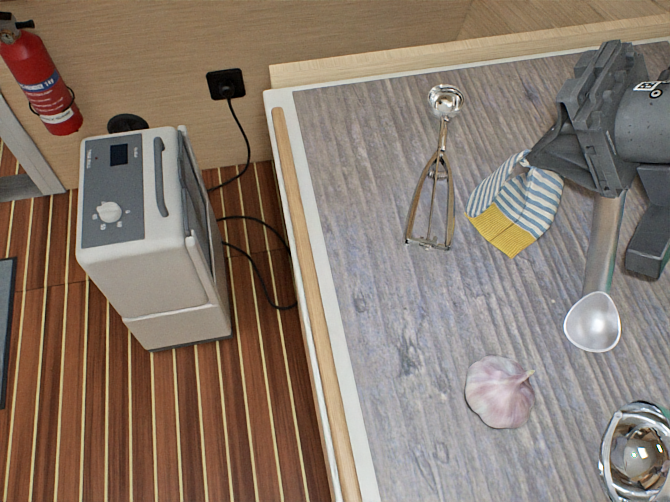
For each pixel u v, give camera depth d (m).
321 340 0.477
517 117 0.634
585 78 0.395
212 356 1.307
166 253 0.953
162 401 1.253
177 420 1.232
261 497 1.154
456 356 0.491
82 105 1.311
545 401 0.471
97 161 1.020
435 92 0.627
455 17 1.301
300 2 1.190
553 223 0.561
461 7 1.280
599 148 0.401
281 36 1.254
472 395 0.443
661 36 0.710
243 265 1.429
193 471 1.179
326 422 0.464
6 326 1.336
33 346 1.317
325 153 0.606
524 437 0.456
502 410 0.431
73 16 1.119
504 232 0.549
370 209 0.569
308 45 1.289
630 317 0.510
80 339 1.326
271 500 1.151
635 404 0.433
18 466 1.182
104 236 0.939
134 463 1.186
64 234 1.474
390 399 0.471
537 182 0.524
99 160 1.021
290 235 0.556
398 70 0.674
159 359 1.302
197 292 1.093
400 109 0.639
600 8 1.008
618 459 0.446
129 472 1.177
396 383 0.478
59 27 1.133
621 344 0.497
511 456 0.448
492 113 0.637
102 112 1.340
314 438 1.214
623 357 0.491
